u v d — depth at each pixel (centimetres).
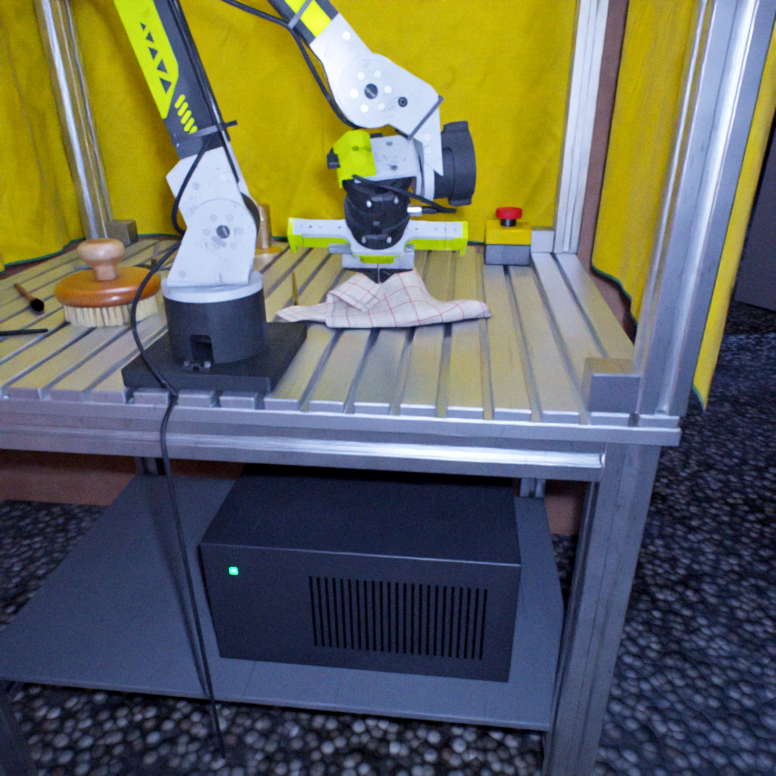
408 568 76.3
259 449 58.5
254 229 54.6
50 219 100.7
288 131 104.0
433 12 94.5
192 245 54.5
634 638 119.5
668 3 67.9
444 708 79.9
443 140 54.9
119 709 106.3
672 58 63.8
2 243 94.9
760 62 40.2
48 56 97.1
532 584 99.6
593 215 115.4
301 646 84.2
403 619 80.0
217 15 97.4
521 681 83.4
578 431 53.1
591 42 89.4
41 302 76.5
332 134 102.9
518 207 105.4
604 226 88.9
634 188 79.7
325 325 71.8
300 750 99.6
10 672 85.1
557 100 98.8
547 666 85.6
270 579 79.5
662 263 46.8
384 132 101.5
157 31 47.4
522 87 96.8
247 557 78.3
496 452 57.2
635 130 79.7
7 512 155.8
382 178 54.6
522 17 92.4
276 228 111.9
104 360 62.8
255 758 98.5
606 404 51.9
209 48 99.2
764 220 281.3
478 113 99.5
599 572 60.6
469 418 53.6
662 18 69.7
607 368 51.8
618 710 105.8
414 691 82.1
